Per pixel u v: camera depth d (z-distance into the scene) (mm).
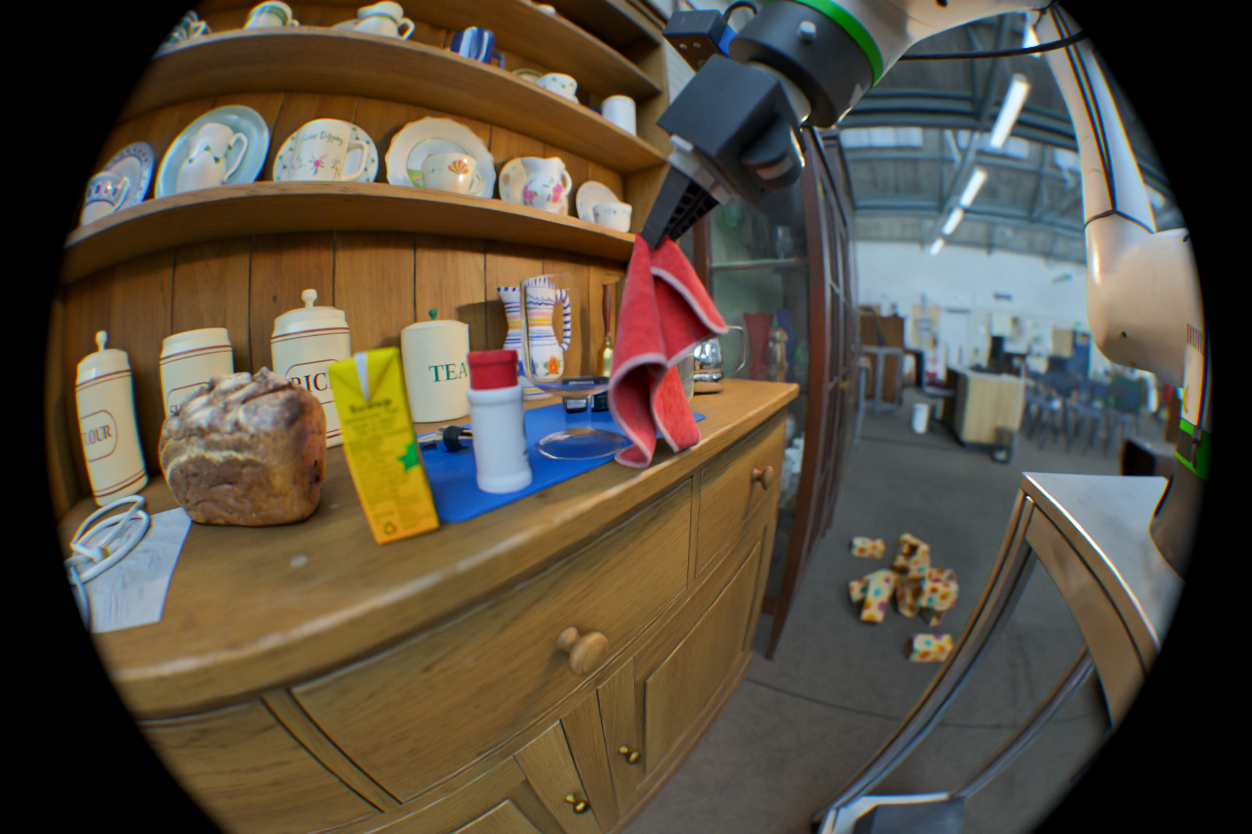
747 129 171
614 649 306
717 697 691
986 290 7540
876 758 291
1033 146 2368
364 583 130
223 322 258
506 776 196
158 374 170
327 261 378
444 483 252
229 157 187
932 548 1280
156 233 105
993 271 7195
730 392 636
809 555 1018
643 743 419
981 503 1527
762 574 767
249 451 134
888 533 1506
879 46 115
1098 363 4424
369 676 125
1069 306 5147
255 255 281
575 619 258
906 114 2780
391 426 165
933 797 208
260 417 139
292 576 118
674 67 1070
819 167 712
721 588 555
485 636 190
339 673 111
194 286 206
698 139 184
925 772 332
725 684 722
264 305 310
